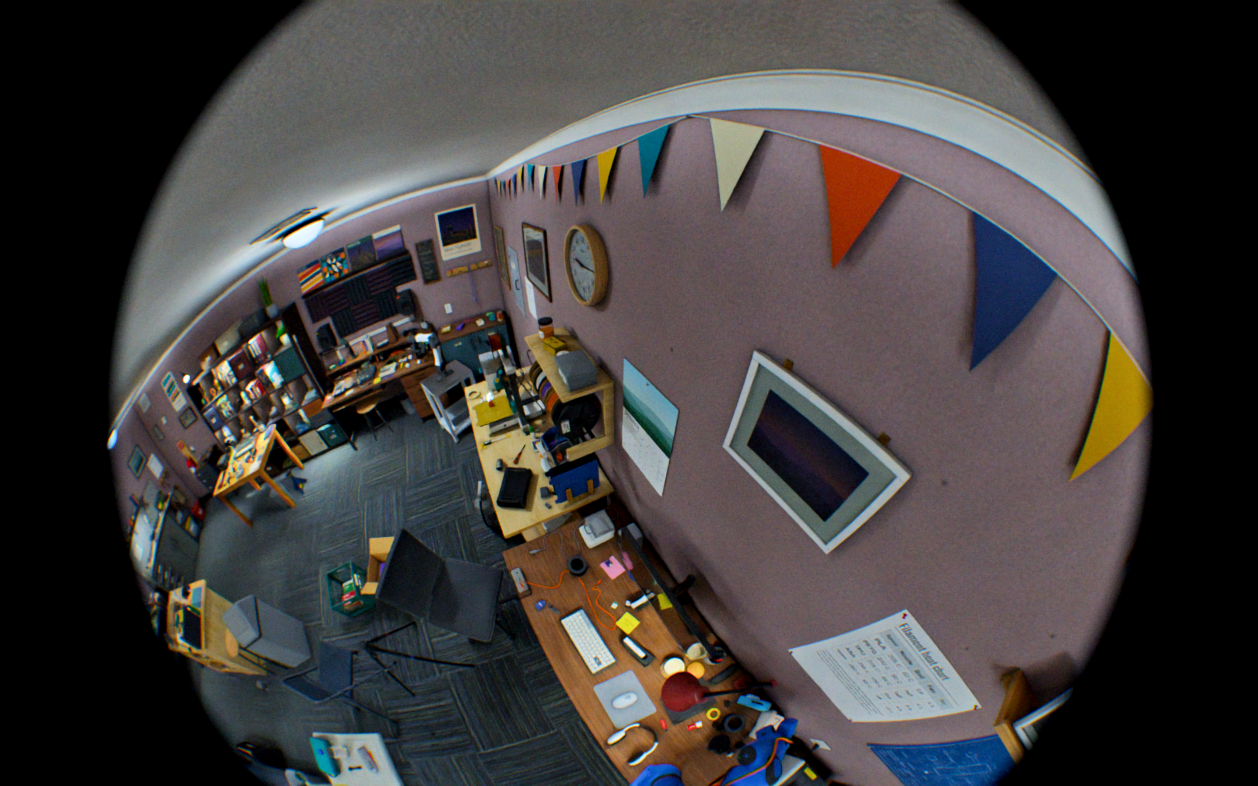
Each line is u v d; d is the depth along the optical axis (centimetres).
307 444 231.1
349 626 128.0
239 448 142.1
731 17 10.2
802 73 17.2
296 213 51.2
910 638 29.5
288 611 107.8
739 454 64.6
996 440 17.7
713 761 63.2
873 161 20.0
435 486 243.0
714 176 43.2
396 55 8.7
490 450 179.6
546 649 103.3
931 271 21.0
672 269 64.4
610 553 141.5
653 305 76.3
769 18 8.7
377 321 256.5
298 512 186.2
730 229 46.2
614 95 39.9
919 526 29.9
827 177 26.5
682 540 110.1
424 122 34.0
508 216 194.0
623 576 132.6
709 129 38.2
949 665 19.3
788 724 52.8
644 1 9.3
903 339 27.8
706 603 110.0
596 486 161.8
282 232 65.1
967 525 22.0
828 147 23.8
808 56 13.1
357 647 118.0
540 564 134.6
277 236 65.3
